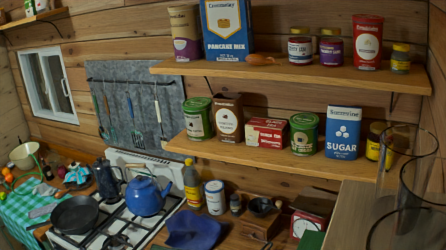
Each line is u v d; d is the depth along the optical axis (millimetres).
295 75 876
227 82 1255
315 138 1038
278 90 1176
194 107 1165
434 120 700
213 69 987
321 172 971
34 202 1578
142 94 1460
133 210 1396
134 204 1382
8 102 2000
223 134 1185
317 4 977
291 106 1180
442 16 614
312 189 1235
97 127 1747
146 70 1389
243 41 1002
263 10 1066
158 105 1359
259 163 1059
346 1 930
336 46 875
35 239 1457
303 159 1045
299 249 986
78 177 1726
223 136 1189
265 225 1225
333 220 375
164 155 1570
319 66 926
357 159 1005
